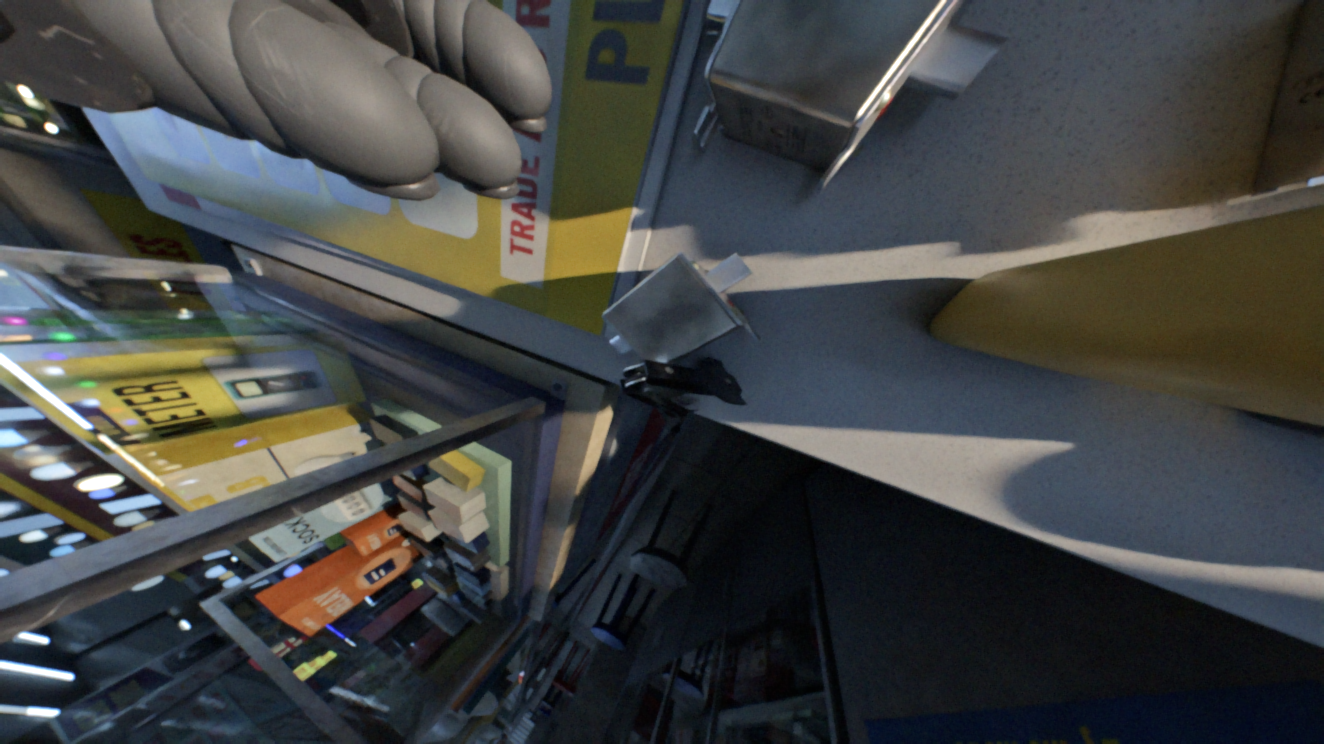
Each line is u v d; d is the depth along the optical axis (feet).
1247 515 0.298
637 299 0.353
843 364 0.381
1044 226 0.262
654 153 0.344
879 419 0.395
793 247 0.342
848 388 0.392
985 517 0.401
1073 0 0.208
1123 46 0.209
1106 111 0.223
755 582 3.262
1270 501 0.287
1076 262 0.187
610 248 0.410
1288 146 0.196
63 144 2.353
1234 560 0.319
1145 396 0.287
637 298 0.353
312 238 0.702
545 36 0.324
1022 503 0.375
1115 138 0.227
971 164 0.261
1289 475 0.274
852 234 0.316
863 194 0.298
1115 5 0.203
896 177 0.283
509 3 0.323
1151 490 0.319
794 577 2.616
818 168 0.297
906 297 0.323
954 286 0.303
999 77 0.235
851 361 0.375
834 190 0.305
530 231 0.448
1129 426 0.301
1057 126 0.235
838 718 1.526
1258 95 0.199
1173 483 0.309
